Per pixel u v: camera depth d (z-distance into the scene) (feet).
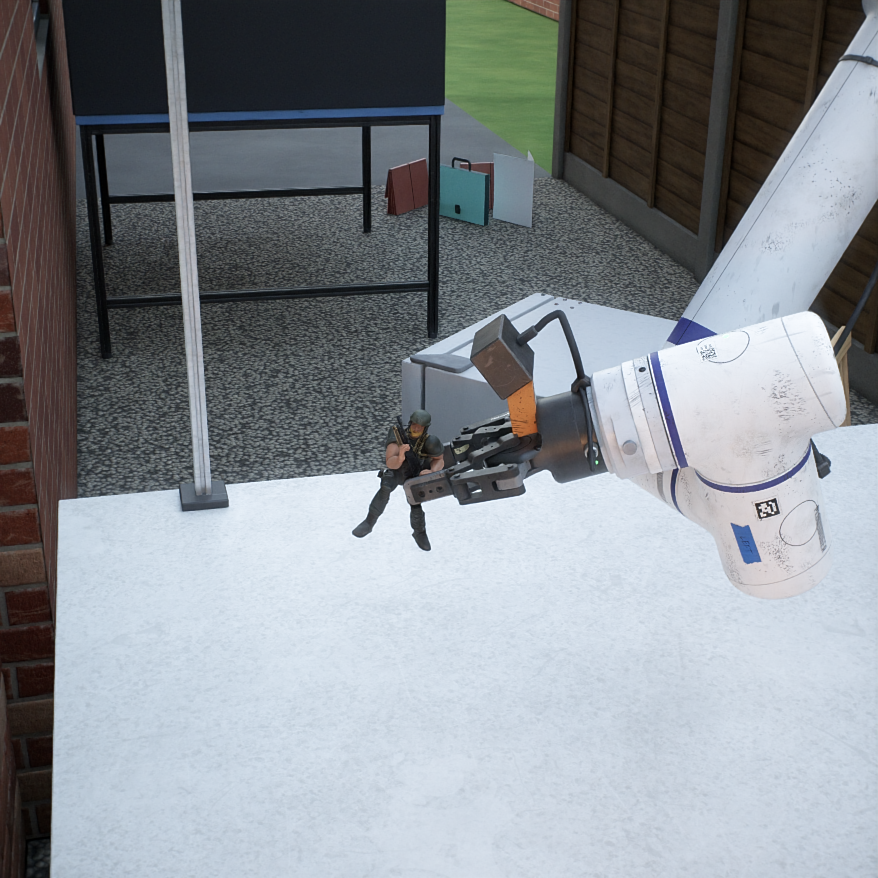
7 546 7.392
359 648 4.771
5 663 7.677
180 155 5.183
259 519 5.652
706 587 5.188
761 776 4.150
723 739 4.317
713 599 5.107
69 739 4.274
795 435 3.602
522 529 5.601
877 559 5.407
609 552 5.431
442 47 14.933
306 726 4.352
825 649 4.803
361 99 14.975
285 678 4.596
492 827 3.922
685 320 4.193
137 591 5.107
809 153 4.078
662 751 4.257
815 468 3.783
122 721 4.364
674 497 4.019
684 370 3.579
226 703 4.461
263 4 14.349
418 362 7.757
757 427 3.557
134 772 4.129
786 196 4.083
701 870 3.770
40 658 7.706
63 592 5.094
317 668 4.654
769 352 3.527
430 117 15.274
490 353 3.593
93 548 5.407
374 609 5.011
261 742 4.273
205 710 4.424
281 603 5.041
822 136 4.069
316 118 15.007
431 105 15.168
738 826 3.939
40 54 14.136
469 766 4.176
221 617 4.946
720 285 4.133
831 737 4.334
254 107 14.763
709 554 5.426
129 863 3.766
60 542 5.449
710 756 4.237
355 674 4.624
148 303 15.454
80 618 4.928
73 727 4.331
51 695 7.831
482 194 20.889
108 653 4.722
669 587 5.185
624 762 4.204
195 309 5.428
